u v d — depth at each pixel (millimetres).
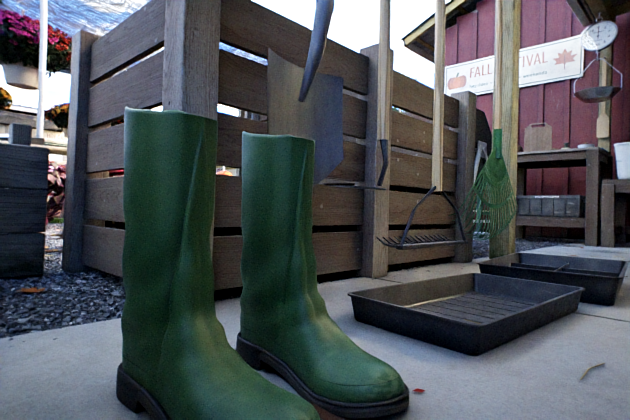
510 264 1538
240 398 385
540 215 3638
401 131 1578
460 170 1917
